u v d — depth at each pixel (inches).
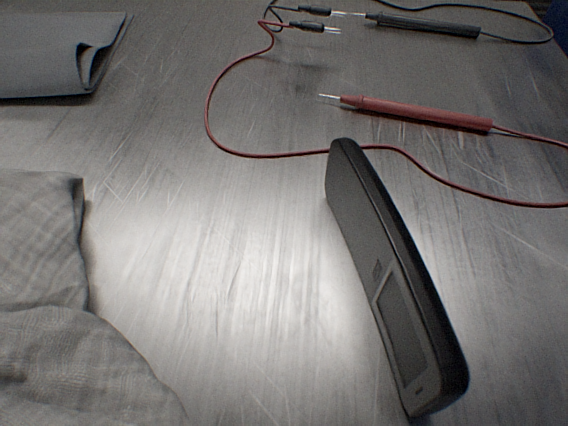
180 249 8.27
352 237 7.92
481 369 6.79
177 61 13.10
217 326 7.20
